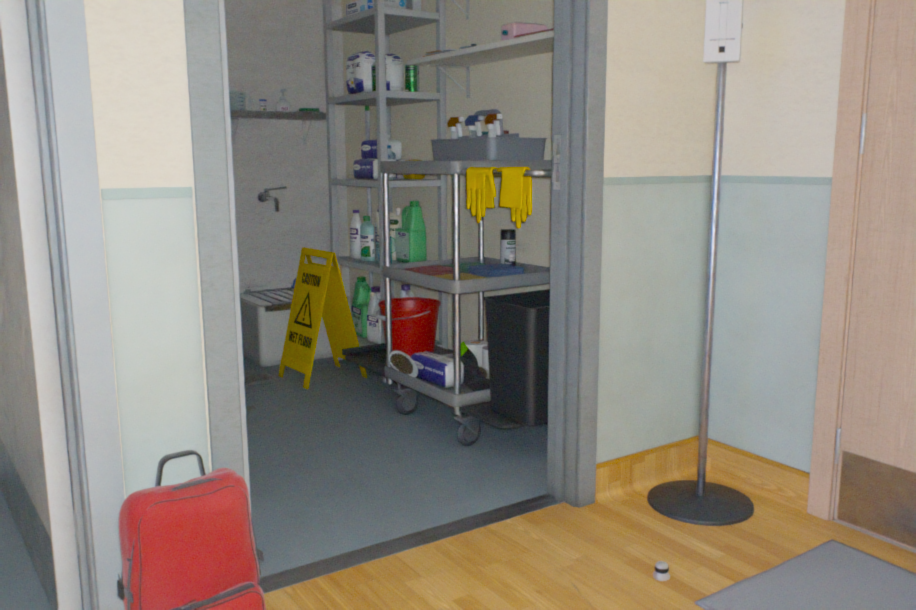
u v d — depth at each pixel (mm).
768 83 2288
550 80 3050
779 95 2264
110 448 1602
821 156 2178
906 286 2026
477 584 1933
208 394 1697
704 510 2292
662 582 1938
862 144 2071
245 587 1540
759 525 2236
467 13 3435
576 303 2260
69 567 1725
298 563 2036
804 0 2173
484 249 3516
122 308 1587
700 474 2366
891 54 1998
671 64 2317
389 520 2277
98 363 1567
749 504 2340
